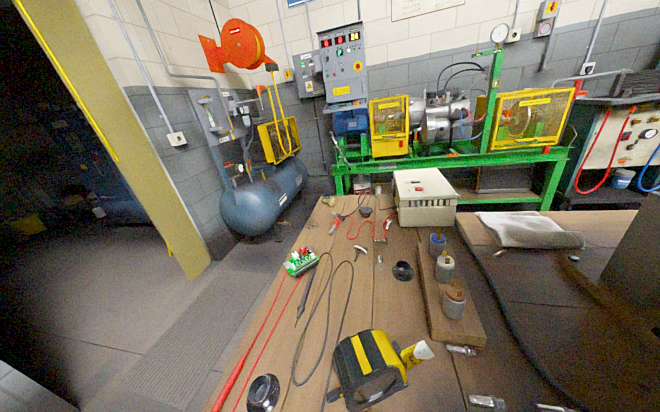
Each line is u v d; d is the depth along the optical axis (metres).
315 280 0.385
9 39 2.799
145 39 1.323
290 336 0.298
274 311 0.339
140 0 1.304
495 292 0.305
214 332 1.239
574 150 1.578
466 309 0.270
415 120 1.805
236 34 1.643
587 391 0.258
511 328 0.259
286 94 2.358
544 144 1.463
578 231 0.457
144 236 2.514
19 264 2.355
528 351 0.234
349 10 1.897
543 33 1.665
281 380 0.251
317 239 0.499
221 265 1.799
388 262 0.398
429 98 1.746
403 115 1.903
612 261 0.346
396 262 0.395
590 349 0.295
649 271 0.298
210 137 1.400
